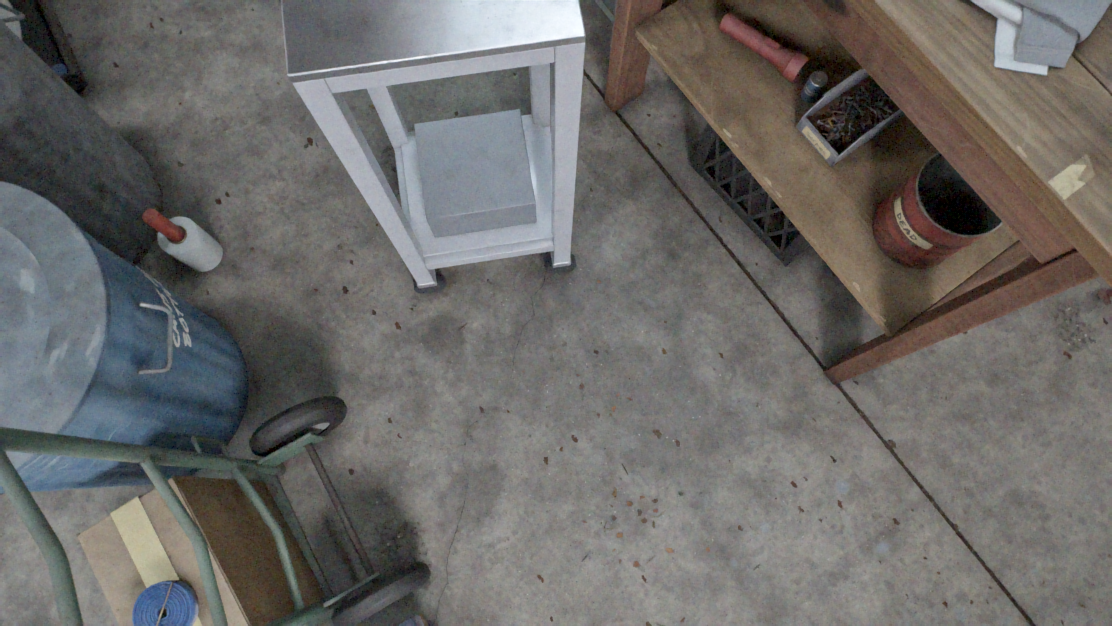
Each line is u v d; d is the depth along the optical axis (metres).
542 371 1.640
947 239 1.226
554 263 1.601
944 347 1.662
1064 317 1.681
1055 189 0.801
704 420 1.618
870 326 1.671
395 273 1.689
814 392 1.635
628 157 1.762
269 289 1.677
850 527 1.568
